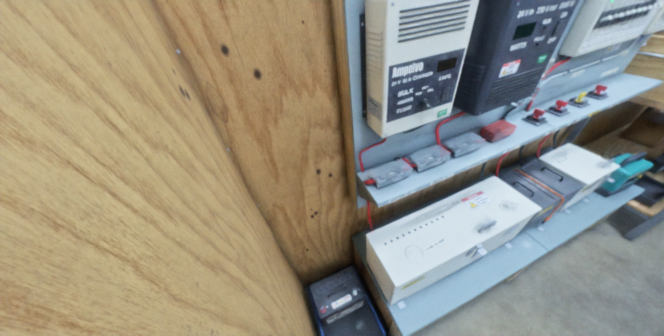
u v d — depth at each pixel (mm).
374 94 548
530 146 1402
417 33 442
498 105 651
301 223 982
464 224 873
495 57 531
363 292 1056
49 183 132
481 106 623
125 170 203
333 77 628
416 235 869
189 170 345
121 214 181
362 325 1094
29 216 115
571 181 994
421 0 403
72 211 141
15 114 124
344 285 1095
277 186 799
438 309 877
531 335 1049
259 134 651
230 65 514
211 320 259
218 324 271
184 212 287
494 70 553
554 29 543
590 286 1164
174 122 346
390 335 1081
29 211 116
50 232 123
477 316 1149
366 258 1060
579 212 1103
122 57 255
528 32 516
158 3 403
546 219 1012
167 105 339
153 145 265
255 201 804
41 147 133
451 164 739
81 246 139
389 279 794
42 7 164
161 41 394
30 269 108
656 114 1590
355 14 464
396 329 917
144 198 218
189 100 450
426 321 851
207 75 509
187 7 422
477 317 1146
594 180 967
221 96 548
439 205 964
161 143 286
